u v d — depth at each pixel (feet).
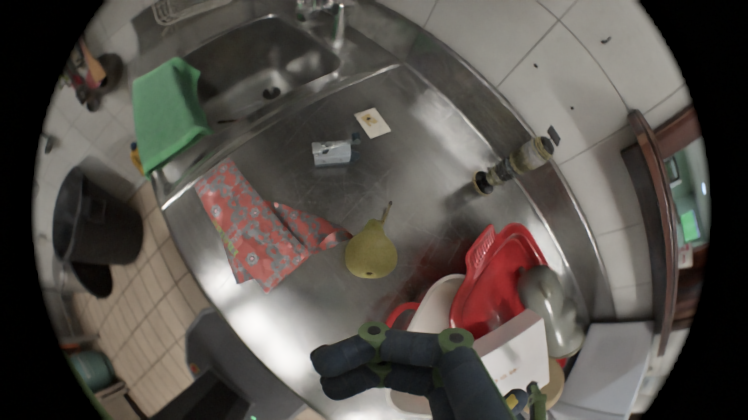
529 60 0.807
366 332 0.283
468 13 0.853
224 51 1.425
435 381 0.235
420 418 0.790
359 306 0.915
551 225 1.308
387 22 1.244
